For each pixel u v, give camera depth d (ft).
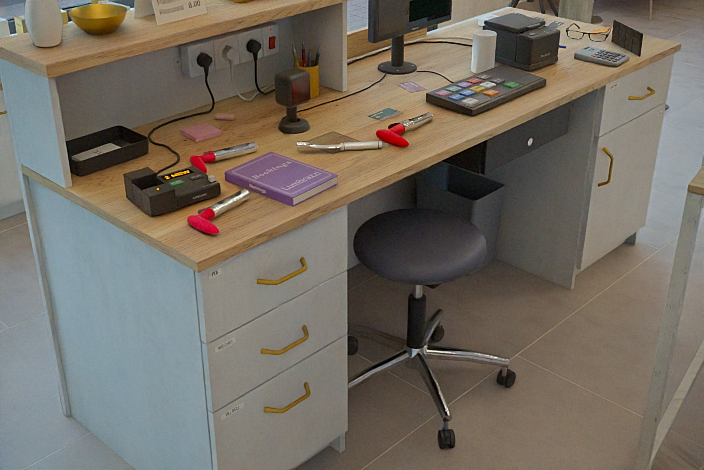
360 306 9.859
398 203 10.842
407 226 7.969
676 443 7.926
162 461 7.207
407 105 8.181
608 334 9.388
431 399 8.460
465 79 8.514
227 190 6.628
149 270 6.268
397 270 7.456
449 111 8.047
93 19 6.632
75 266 7.089
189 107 8.081
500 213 10.386
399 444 7.917
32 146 6.796
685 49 18.124
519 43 8.959
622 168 9.926
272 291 6.386
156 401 6.906
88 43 6.586
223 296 6.043
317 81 8.323
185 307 6.094
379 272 7.549
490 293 10.090
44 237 7.311
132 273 6.460
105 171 6.924
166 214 6.290
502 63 9.253
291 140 7.462
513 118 7.896
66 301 7.444
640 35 9.350
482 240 7.826
